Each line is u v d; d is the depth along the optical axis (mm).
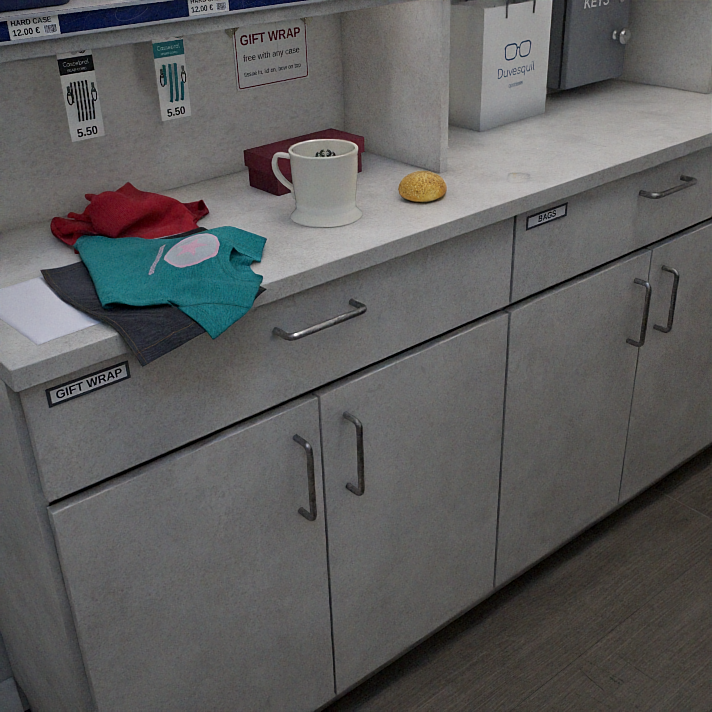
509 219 1412
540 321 1563
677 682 1692
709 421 2157
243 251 1188
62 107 1316
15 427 1016
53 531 1087
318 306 1218
